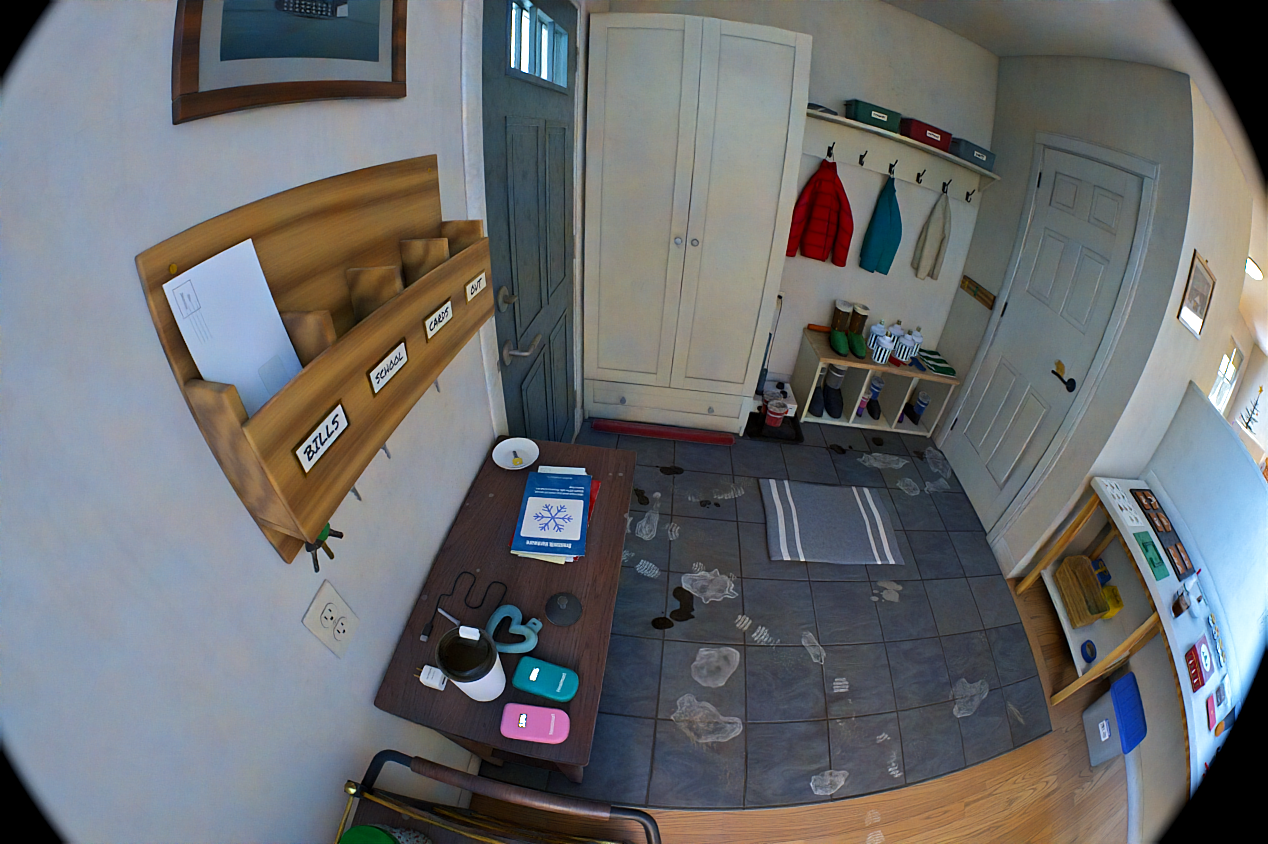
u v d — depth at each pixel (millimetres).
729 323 1973
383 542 589
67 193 80
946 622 1345
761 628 1434
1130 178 581
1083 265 1029
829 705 1153
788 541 1761
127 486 179
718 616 1484
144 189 153
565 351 1820
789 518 1871
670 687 1258
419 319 482
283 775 289
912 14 1223
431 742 716
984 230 1780
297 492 300
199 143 190
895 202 1877
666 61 1321
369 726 503
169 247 191
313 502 322
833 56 1538
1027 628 1206
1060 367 1250
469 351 857
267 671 319
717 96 1381
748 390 2163
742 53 1249
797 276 2343
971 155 1499
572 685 562
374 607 558
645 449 2254
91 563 131
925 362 2240
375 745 509
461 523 831
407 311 452
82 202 97
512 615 655
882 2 1240
